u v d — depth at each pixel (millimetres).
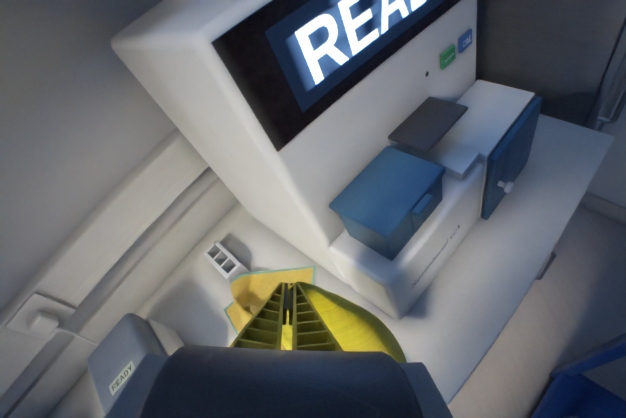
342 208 351
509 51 578
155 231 626
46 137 404
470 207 438
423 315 465
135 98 468
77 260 488
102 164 484
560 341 1113
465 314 445
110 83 429
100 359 459
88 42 379
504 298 435
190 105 307
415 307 475
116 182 518
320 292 213
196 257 681
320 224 379
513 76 618
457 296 462
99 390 429
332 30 241
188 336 584
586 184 472
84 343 599
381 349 293
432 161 403
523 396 1070
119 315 634
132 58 310
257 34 202
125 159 509
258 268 608
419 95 380
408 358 442
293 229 463
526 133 428
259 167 321
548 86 578
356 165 367
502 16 529
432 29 328
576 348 1079
